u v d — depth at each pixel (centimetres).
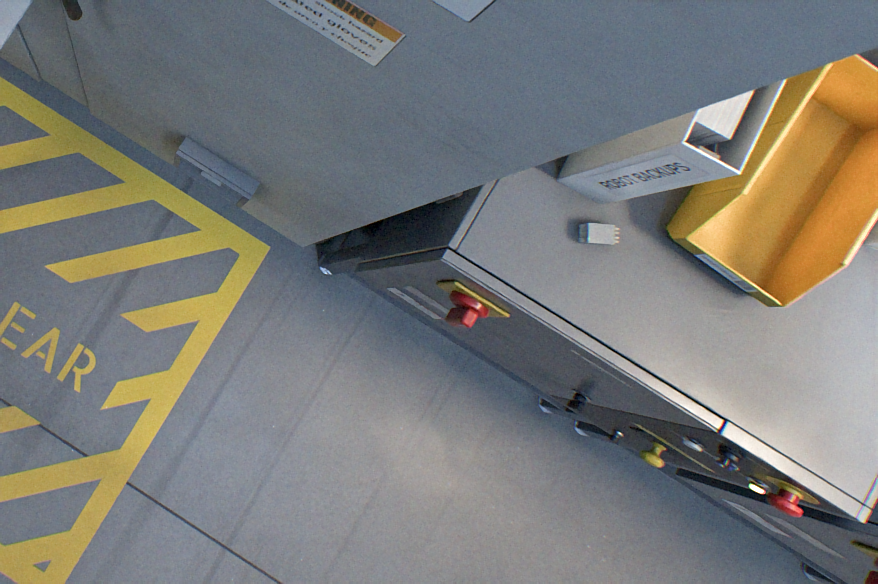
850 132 126.4
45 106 224.6
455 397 216.3
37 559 211.6
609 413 153.8
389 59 82.4
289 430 215.3
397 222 163.7
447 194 108.8
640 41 57.1
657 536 212.6
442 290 142.1
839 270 112.4
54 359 217.2
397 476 214.1
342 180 131.8
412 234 147.6
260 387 216.5
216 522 212.8
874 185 116.5
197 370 217.0
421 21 72.0
